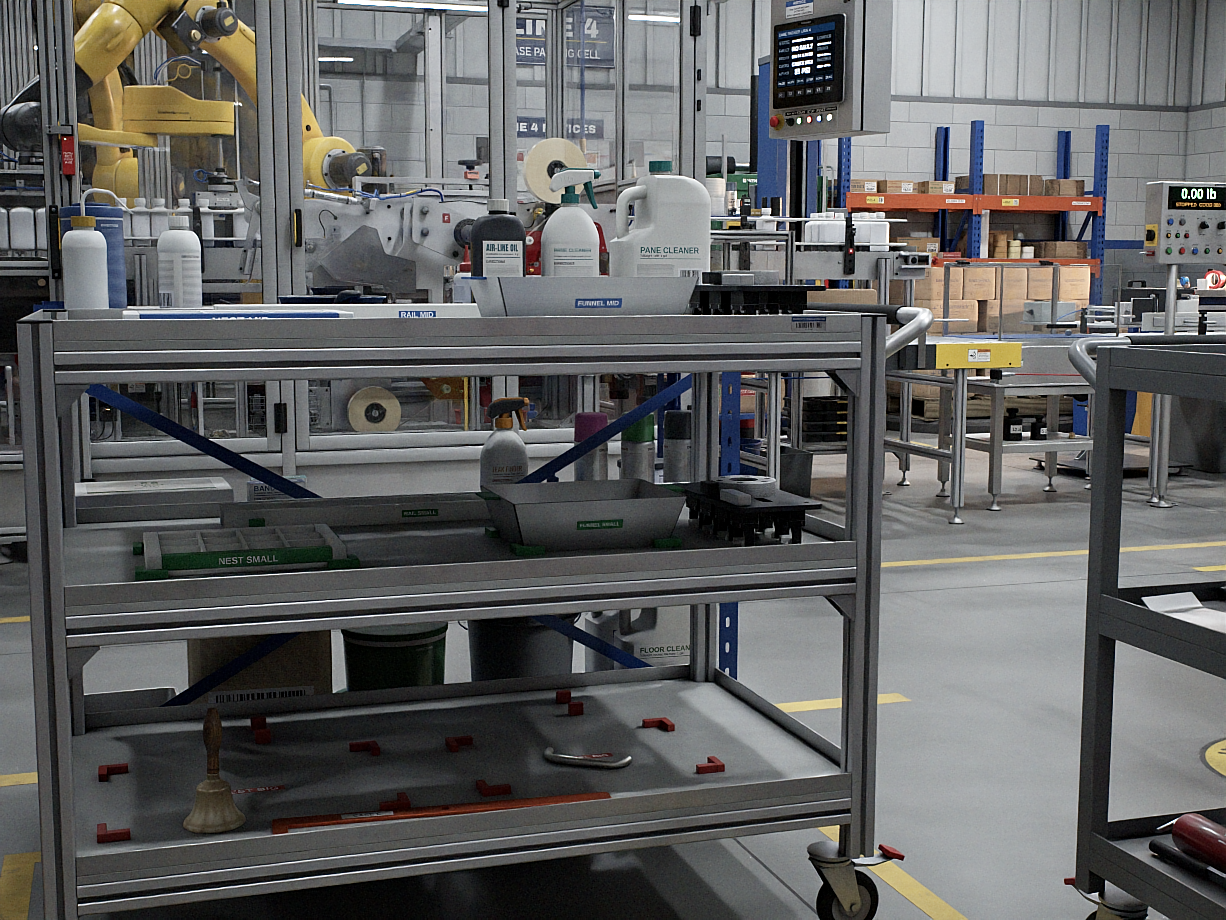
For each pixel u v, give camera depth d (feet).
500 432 9.218
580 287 7.123
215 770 6.765
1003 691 11.909
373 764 7.629
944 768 10.043
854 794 7.266
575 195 9.202
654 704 8.701
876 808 9.286
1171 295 21.102
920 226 41.656
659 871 8.299
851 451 7.136
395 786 7.300
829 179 40.670
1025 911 7.784
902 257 22.391
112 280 8.955
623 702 8.741
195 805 6.758
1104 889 6.910
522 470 9.262
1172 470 25.526
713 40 39.332
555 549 7.271
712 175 37.592
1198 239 21.079
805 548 7.037
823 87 17.667
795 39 17.959
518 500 7.801
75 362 5.969
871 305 7.714
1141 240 43.857
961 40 41.393
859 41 17.418
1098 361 6.663
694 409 9.055
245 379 6.175
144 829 6.733
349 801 7.091
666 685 9.106
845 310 7.936
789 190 31.292
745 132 39.789
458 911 7.775
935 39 41.244
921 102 41.228
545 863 8.411
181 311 7.127
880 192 39.784
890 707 11.463
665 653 9.655
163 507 8.221
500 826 6.740
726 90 39.495
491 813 6.720
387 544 7.478
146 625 6.208
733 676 9.722
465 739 7.939
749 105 39.736
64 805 6.154
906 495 22.582
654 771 7.523
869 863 7.455
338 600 6.399
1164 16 43.333
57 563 6.036
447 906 7.837
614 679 9.139
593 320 6.597
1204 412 25.277
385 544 7.478
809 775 7.465
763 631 13.914
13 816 9.144
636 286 7.205
